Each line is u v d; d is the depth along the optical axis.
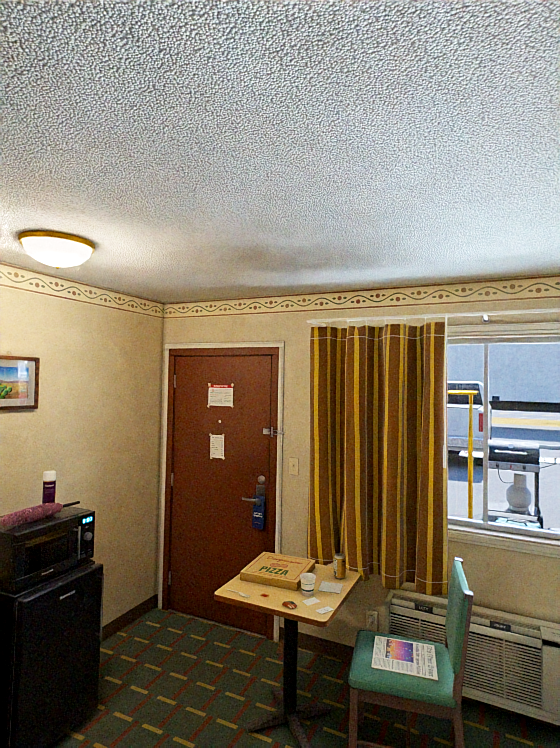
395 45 0.877
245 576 2.541
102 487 3.218
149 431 3.640
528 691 2.467
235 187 1.515
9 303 2.607
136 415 3.508
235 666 2.977
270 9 0.799
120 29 0.852
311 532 2.870
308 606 2.272
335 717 2.552
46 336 2.815
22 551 2.209
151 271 2.711
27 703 2.170
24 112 1.124
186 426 3.657
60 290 2.901
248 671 2.929
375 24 0.828
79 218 1.844
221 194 1.574
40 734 2.234
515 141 1.210
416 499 2.710
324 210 1.701
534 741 2.434
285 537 3.267
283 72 0.955
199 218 1.810
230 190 1.540
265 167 1.371
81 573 2.437
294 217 1.778
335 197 1.581
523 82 0.980
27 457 2.711
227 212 1.739
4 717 2.166
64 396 2.933
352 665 2.223
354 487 2.716
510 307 2.701
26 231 2.022
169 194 1.584
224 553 3.476
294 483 3.249
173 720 2.511
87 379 3.093
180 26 0.841
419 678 2.113
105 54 0.917
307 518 3.200
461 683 2.006
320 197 1.583
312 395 2.853
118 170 1.414
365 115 1.100
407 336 2.718
